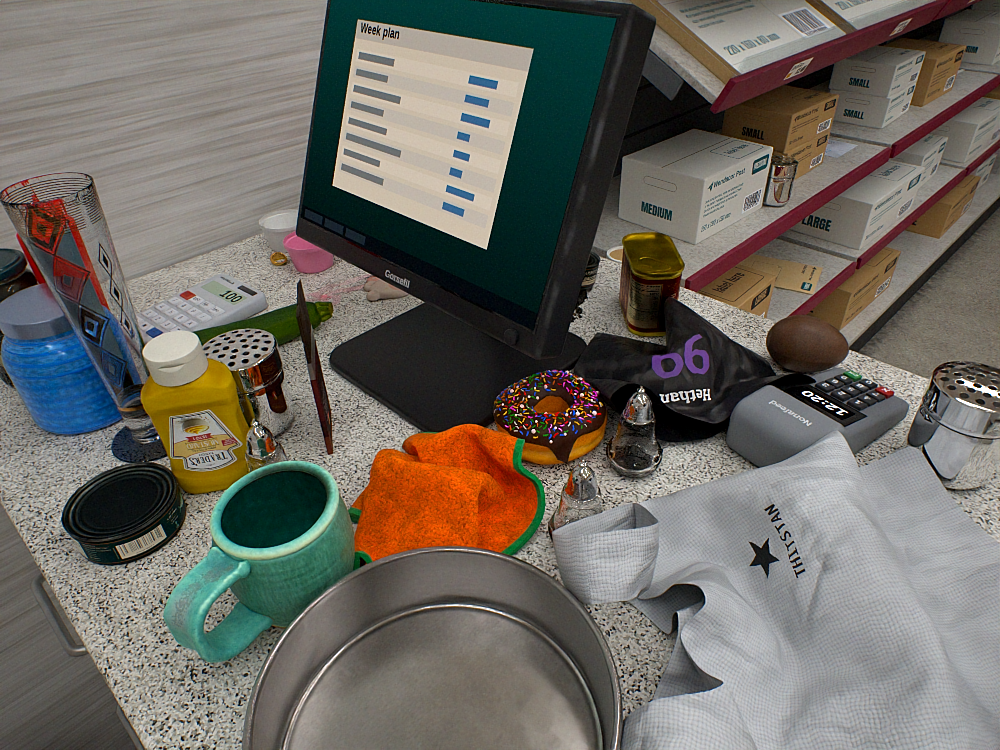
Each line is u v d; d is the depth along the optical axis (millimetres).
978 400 592
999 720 421
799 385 632
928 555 527
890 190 1985
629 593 433
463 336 776
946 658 406
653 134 1686
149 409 540
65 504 599
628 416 577
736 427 608
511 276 557
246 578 442
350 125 672
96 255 539
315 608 441
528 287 547
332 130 692
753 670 437
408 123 618
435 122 596
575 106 501
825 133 1609
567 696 445
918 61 1889
